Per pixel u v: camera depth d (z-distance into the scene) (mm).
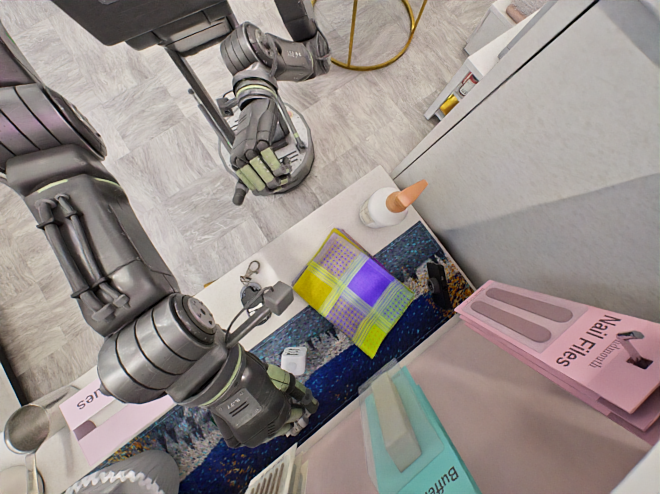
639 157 150
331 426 411
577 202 202
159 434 400
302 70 417
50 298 1166
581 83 153
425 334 439
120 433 340
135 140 1308
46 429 386
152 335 157
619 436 194
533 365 198
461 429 276
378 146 1345
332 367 425
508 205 274
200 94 810
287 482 228
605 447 194
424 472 162
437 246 466
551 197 221
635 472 51
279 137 1001
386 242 465
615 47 131
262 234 1246
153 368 152
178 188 1272
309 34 470
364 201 442
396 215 332
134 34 381
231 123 1077
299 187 1293
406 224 472
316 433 408
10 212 1226
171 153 1302
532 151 209
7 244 1200
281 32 1446
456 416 293
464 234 406
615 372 140
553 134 186
